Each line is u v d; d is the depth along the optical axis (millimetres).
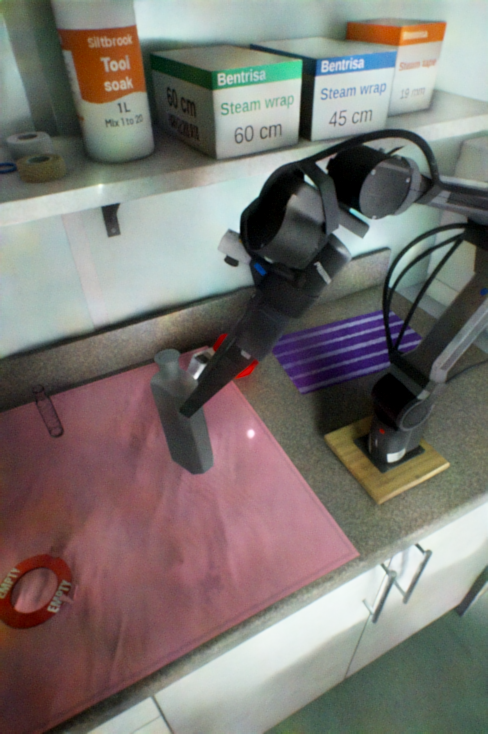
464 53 958
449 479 758
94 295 891
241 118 586
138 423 866
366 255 1138
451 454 796
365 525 699
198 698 745
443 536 856
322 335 1057
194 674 670
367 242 1149
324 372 961
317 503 729
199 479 768
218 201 897
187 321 995
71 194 532
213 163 593
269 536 688
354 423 837
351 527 697
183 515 718
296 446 817
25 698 541
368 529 694
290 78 589
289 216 396
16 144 597
